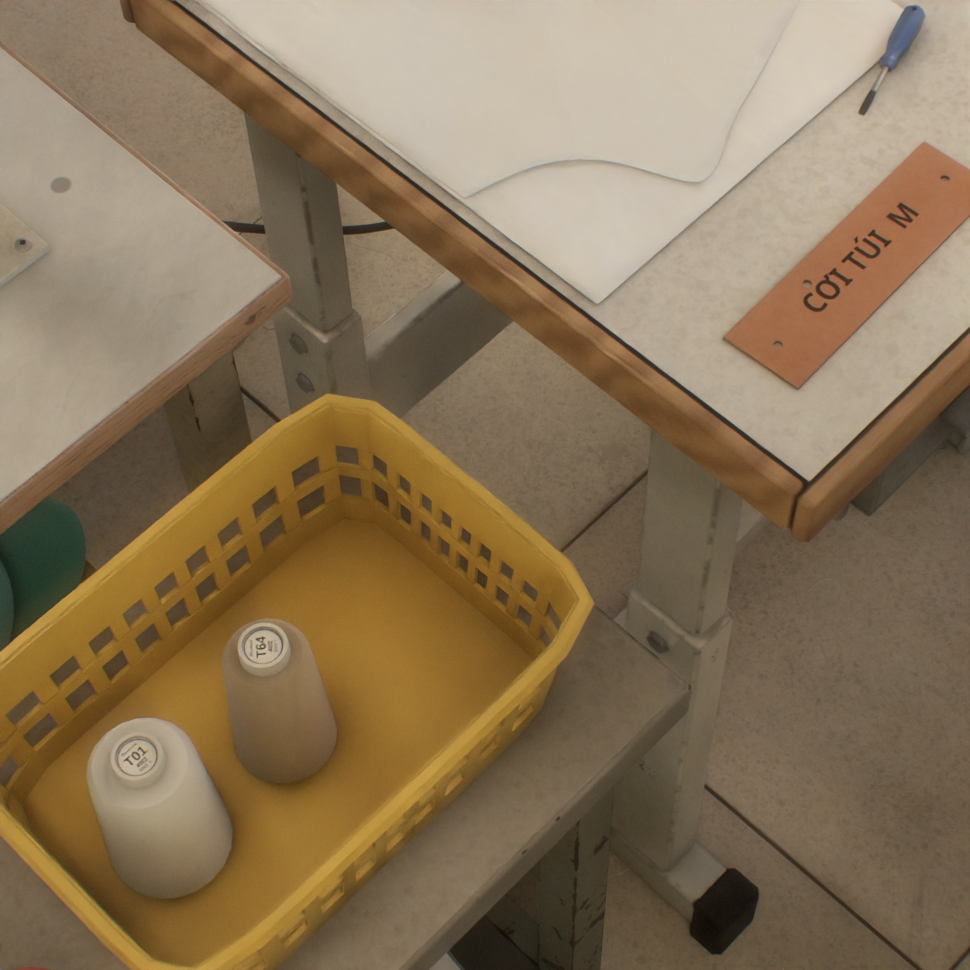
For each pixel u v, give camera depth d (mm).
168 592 1159
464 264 1137
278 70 1192
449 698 1116
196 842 1015
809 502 1028
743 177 1138
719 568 1250
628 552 1877
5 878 1071
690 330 1086
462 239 1124
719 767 1762
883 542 1875
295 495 1136
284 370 1543
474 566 1117
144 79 2202
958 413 1129
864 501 1146
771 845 1725
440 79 1177
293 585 1156
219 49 1202
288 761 1062
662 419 1081
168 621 1113
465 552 1115
